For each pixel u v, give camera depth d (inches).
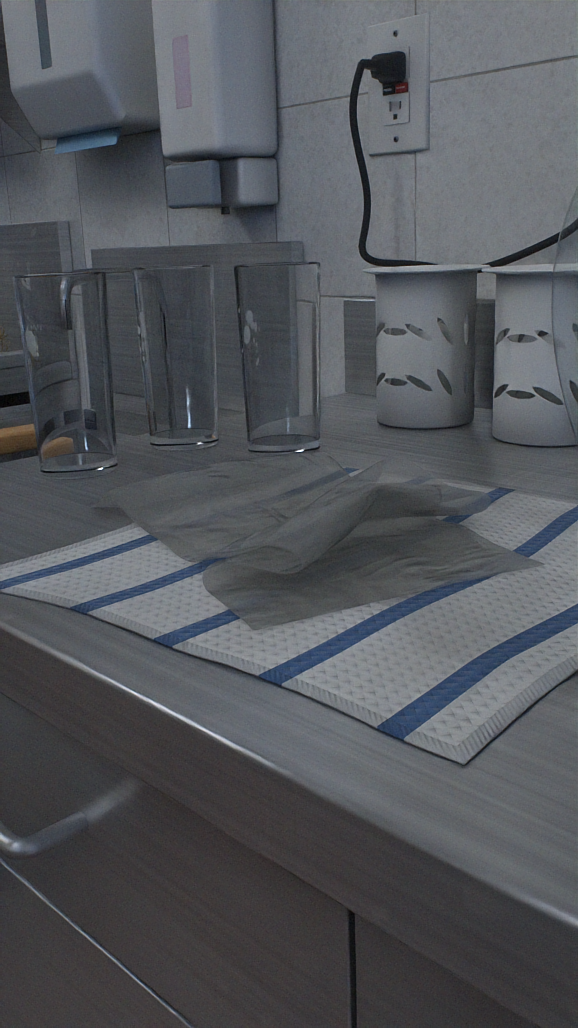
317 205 40.65
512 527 21.43
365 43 37.02
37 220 56.56
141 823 17.52
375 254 39.02
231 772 12.93
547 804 11.17
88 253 53.58
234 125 39.20
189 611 17.30
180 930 17.39
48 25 44.09
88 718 15.55
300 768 12.13
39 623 17.13
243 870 15.43
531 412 29.03
